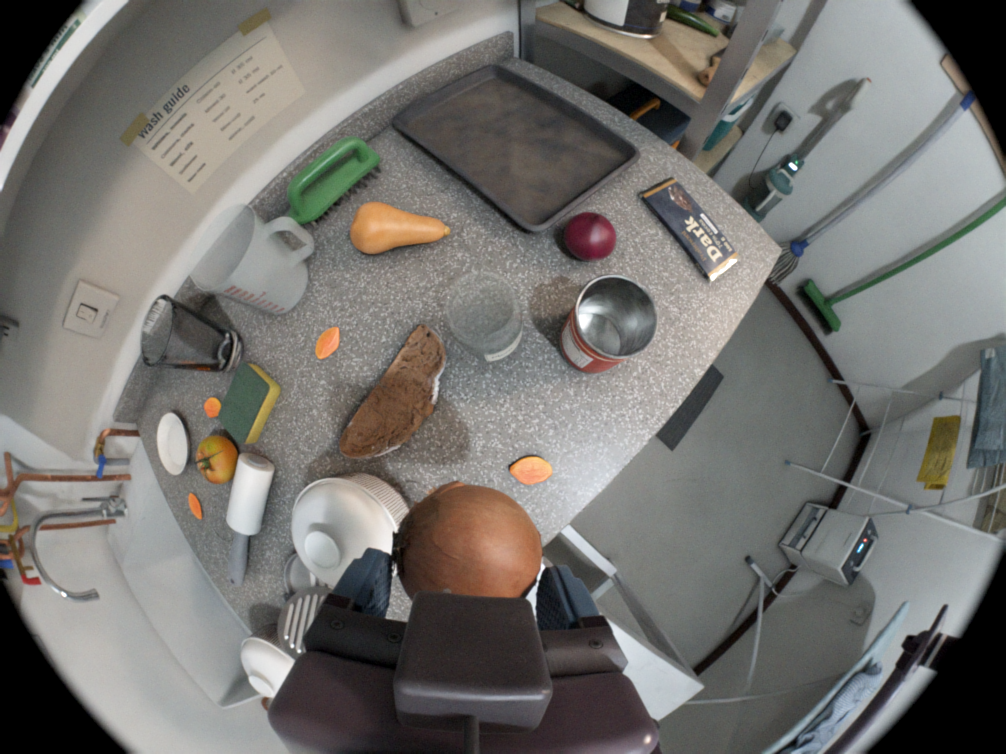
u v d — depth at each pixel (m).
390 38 0.331
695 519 1.132
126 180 0.190
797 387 1.195
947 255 0.305
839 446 1.113
